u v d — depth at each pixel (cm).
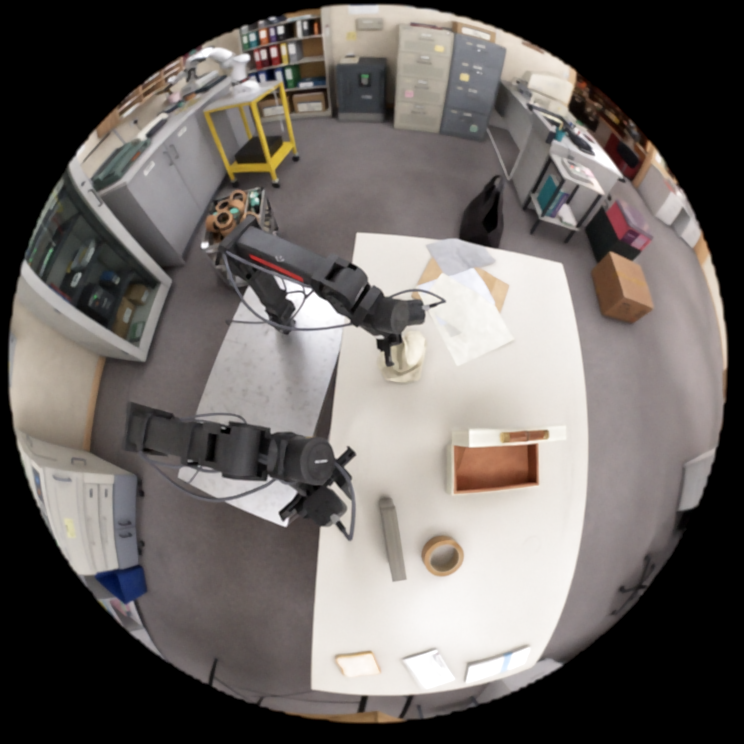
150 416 36.8
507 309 85.8
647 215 219.6
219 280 176.8
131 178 100.3
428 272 89.3
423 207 194.9
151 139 112.3
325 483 43.2
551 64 118.8
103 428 144.7
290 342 89.4
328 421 148.8
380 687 48.1
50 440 98.0
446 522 67.2
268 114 238.4
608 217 158.8
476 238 167.3
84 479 84.3
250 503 74.4
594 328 165.2
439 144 225.9
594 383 153.1
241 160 183.9
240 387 85.0
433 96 190.3
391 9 97.4
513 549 63.8
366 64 170.3
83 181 66.1
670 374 153.6
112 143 99.9
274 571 123.4
